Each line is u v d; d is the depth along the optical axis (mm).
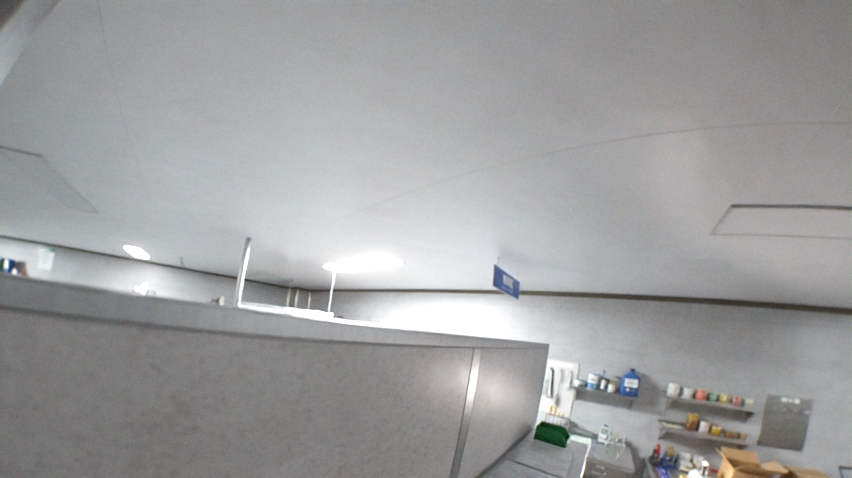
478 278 2648
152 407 185
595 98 394
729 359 1276
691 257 936
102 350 152
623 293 2037
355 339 361
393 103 565
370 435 394
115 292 160
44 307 113
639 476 1679
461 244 1668
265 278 5458
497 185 889
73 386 132
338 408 348
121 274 3999
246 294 6212
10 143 380
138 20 230
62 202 1070
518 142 628
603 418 2069
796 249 432
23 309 99
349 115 624
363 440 384
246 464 254
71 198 1035
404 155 803
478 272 2381
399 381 434
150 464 178
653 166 515
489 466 803
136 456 169
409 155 799
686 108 299
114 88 382
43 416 109
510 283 2006
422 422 491
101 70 309
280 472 285
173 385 201
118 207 1308
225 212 1474
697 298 1529
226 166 908
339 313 5821
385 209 1287
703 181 463
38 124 374
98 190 1002
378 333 391
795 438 690
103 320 153
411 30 348
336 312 5923
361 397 376
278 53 403
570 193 808
